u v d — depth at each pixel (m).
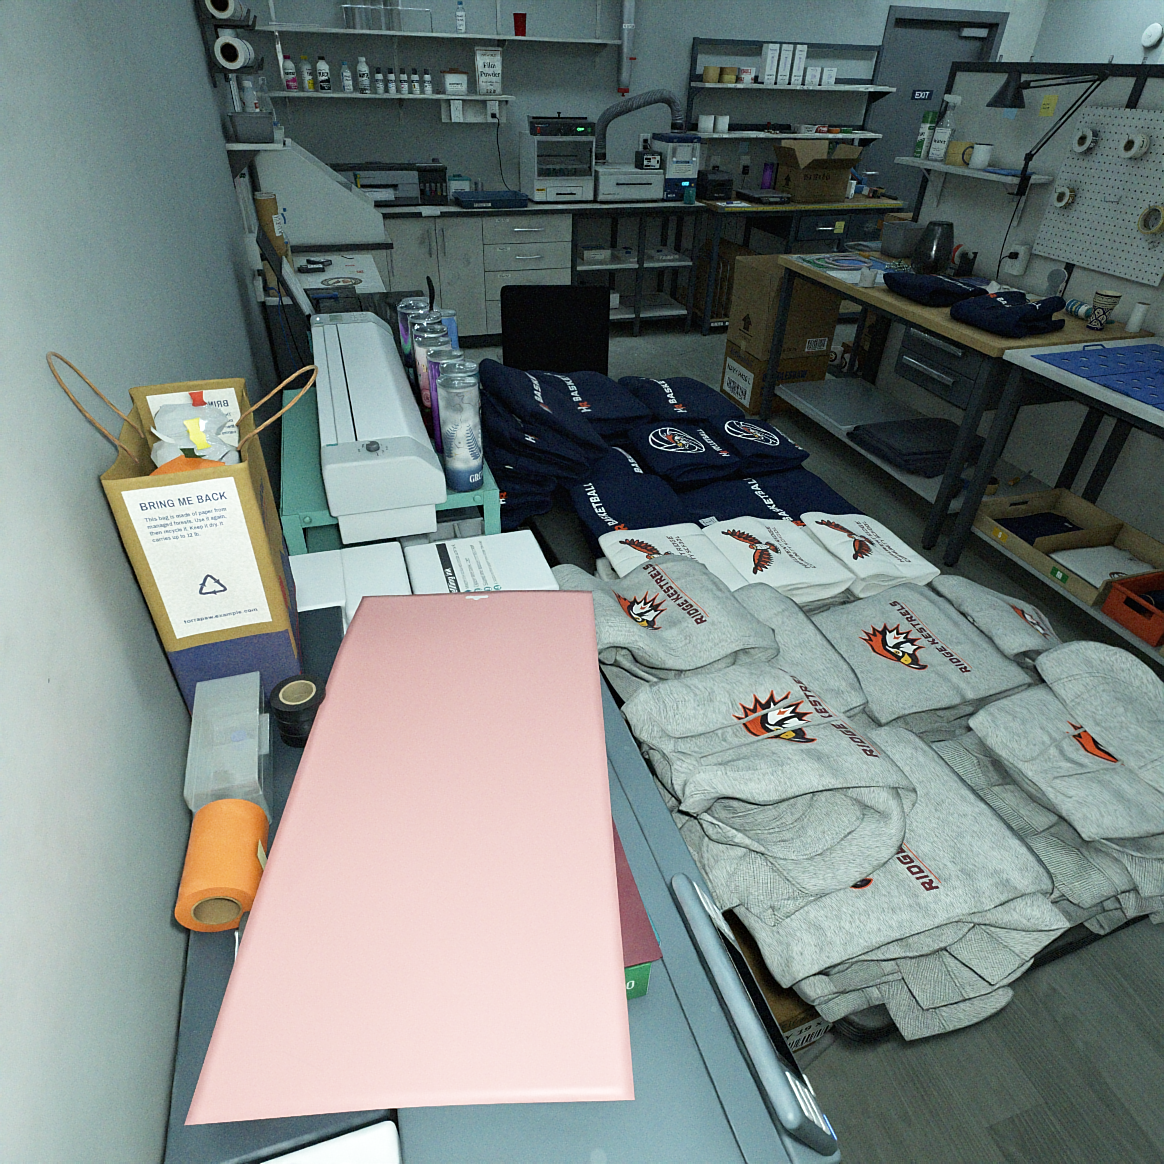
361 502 1.232
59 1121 0.538
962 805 0.937
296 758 0.860
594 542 1.705
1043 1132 1.462
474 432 1.356
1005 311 2.747
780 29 5.324
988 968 0.832
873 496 3.624
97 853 0.674
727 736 0.954
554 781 0.774
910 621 1.367
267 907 0.664
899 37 5.685
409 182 4.730
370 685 0.889
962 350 2.824
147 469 0.890
